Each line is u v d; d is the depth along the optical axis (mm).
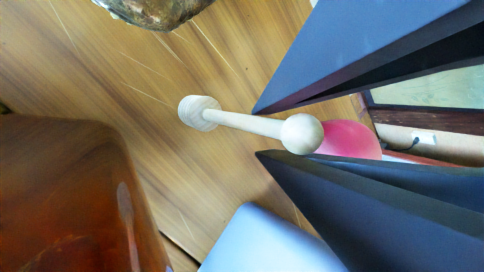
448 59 56
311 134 65
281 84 69
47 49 120
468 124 999
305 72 58
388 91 1202
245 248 157
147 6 87
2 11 110
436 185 59
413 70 60
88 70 129
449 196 58
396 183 65
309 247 126
